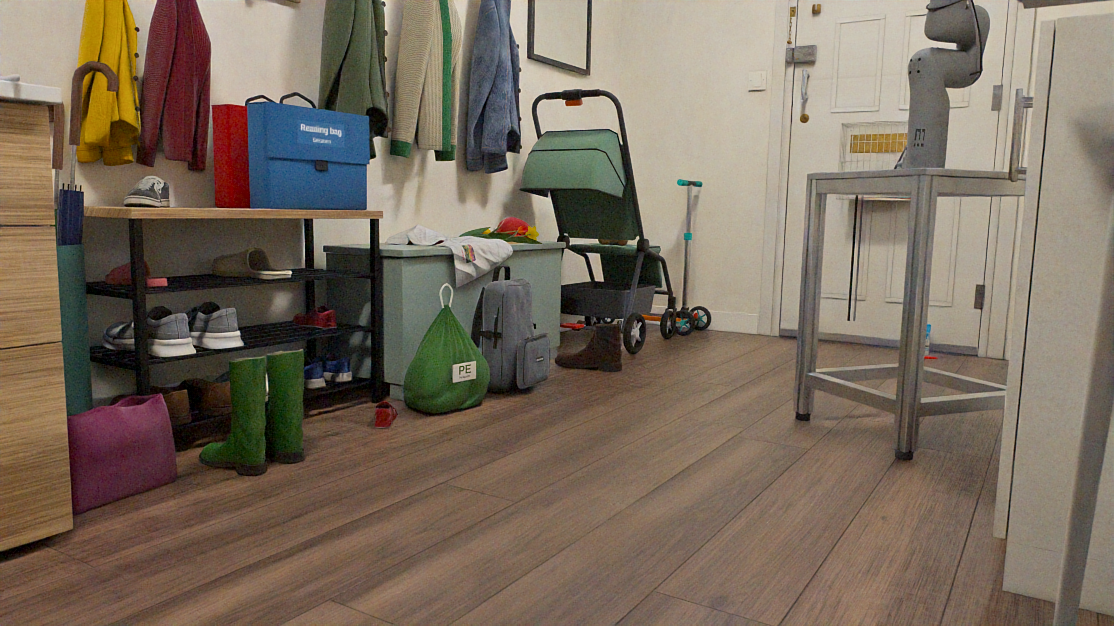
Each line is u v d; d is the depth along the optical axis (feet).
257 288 7.702
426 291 7.989
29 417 4.242
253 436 5.584
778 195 12.186
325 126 7.048
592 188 9.949
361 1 7.846
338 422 7.046
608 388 8.595
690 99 12.813
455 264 8.214
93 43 5.879
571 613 3.804
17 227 4.117
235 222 7.437
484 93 9.770
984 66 10.629
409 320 7.815
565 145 10.349
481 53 9.795
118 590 3.939
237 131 6.815
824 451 6.475
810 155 11.923
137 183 6.622
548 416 7.391
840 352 11.117
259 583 4.041
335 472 5.733
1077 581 2.498
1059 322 3.877
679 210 13.099
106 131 5.966
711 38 12.535
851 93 11.536
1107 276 1.841
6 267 4.089
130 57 6.149
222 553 4.377
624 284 12.044
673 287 13.289
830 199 11.834
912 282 6.157
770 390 8.655
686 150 12.934
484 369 7.663
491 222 10.761
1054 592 4.001
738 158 12.496
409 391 7.378
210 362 7.339
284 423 5.869
